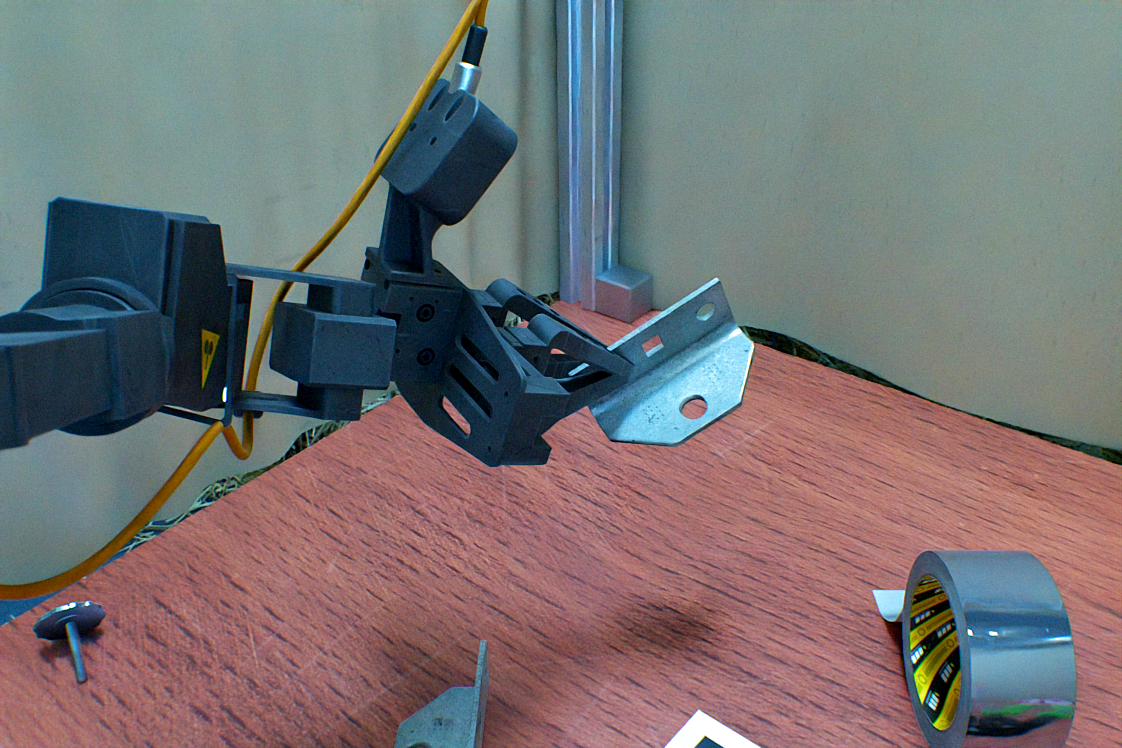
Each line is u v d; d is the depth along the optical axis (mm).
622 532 675
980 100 692
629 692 560
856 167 785
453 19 753
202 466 716
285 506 705
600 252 921
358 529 682
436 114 407
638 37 842
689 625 602
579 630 600
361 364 400
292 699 559
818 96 787
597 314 940
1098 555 649
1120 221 671
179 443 683
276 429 741
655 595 624
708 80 824
